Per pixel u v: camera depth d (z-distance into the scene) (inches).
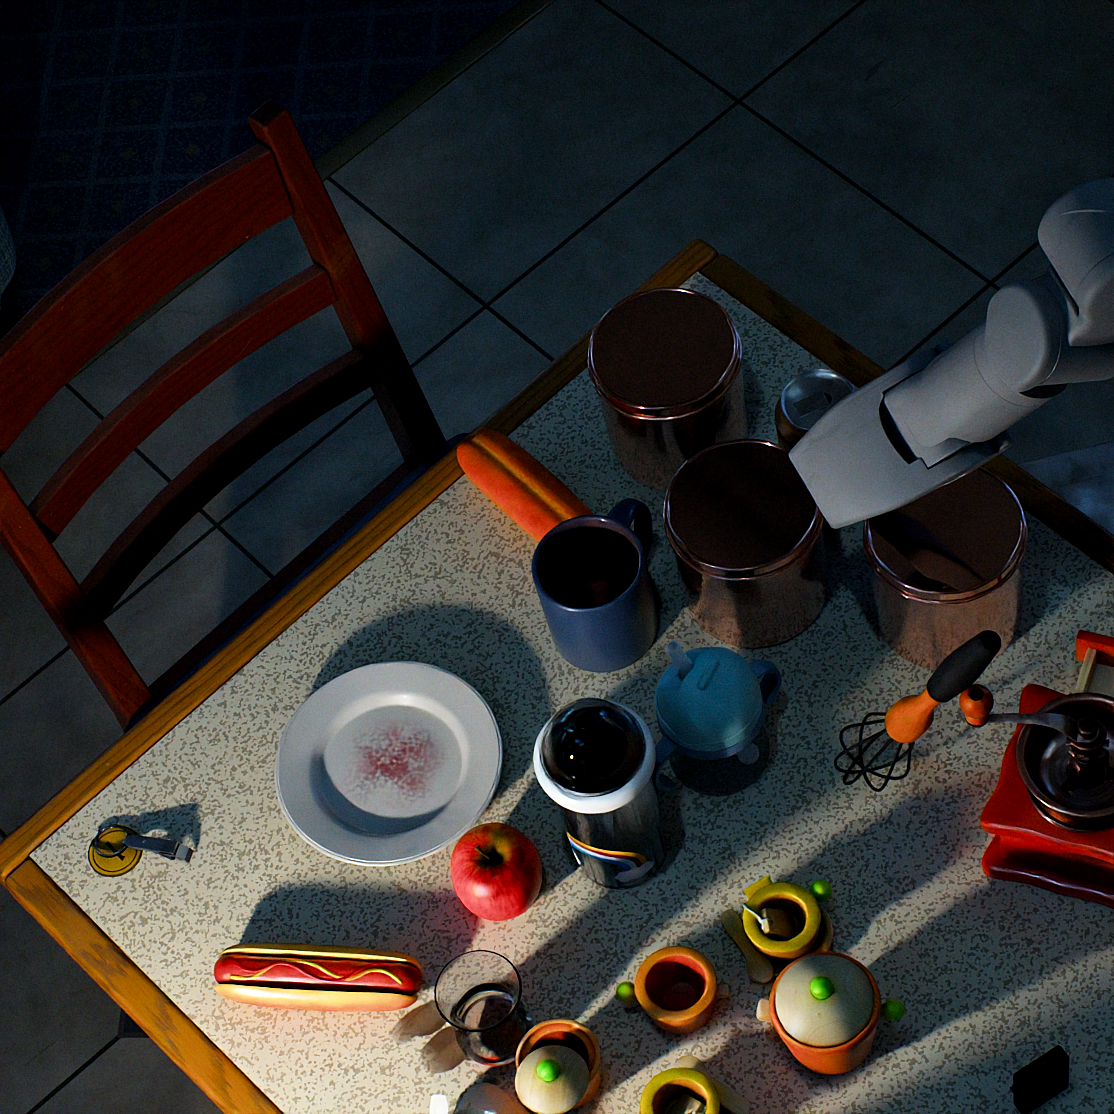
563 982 78.74
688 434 83.65
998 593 78.79
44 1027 112.80
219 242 92.10
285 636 85.83
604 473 87.17
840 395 81.74
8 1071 112.03
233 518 124.04
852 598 83.66
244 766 83.73
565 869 80.51
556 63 134.75
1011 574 78.36
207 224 91.13
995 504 79.10
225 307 130.09
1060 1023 76.02
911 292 124.98
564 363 89.47
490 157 132.37
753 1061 76.75
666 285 90.46
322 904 81.04
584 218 129.71
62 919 81.97
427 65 135.87
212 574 122.70
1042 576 83.11
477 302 128.14
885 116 130.25
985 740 80.67
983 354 70.16
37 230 134.14
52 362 89.76
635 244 128.53
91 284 89.18
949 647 80.55
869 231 127.02
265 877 81.75
